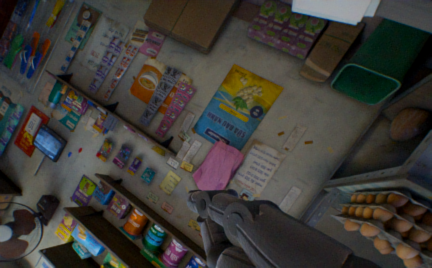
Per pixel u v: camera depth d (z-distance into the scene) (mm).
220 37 1214
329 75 958
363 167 988
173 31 1228
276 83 1115
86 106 1443
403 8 219
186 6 1208
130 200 1219
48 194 1494
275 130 1109
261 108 1131
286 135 1092
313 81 1062
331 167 1027
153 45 1342
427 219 514
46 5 1621
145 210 1216
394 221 533
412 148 935
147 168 1311
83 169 1483
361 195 676
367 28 926
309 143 1058
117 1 1439
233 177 1166
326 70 952
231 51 1192
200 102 1238
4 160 1731
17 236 1351
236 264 83
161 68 1318
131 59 1375
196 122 1242
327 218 1025
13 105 1717
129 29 1397
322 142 1042
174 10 1229
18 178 1675
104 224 1335
